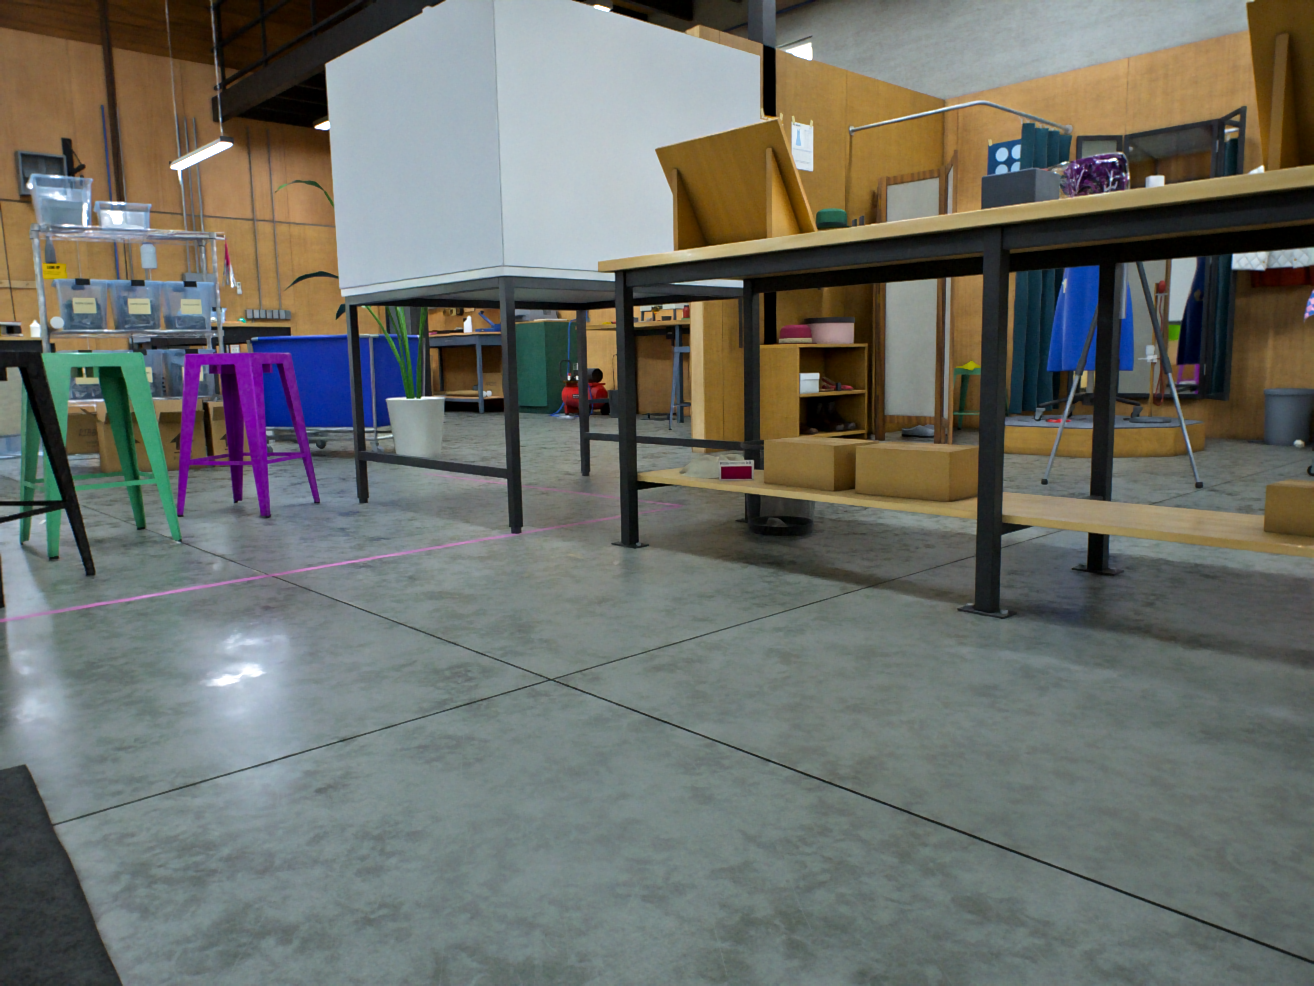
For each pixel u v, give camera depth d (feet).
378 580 8.552
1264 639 6.312
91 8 36.984
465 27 10.261
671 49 11.570
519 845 3.820
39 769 4.641
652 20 30.994
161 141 39.031
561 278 10.807
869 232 7.297
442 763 4.617
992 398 6.829
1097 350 8.104
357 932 3.257
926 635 6.552
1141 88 20.703
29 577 8.966
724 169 8.503
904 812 4.031
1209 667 5.781
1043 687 5.494
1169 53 20.239
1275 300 19.331
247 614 7.468
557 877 3.578
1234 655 5.996
